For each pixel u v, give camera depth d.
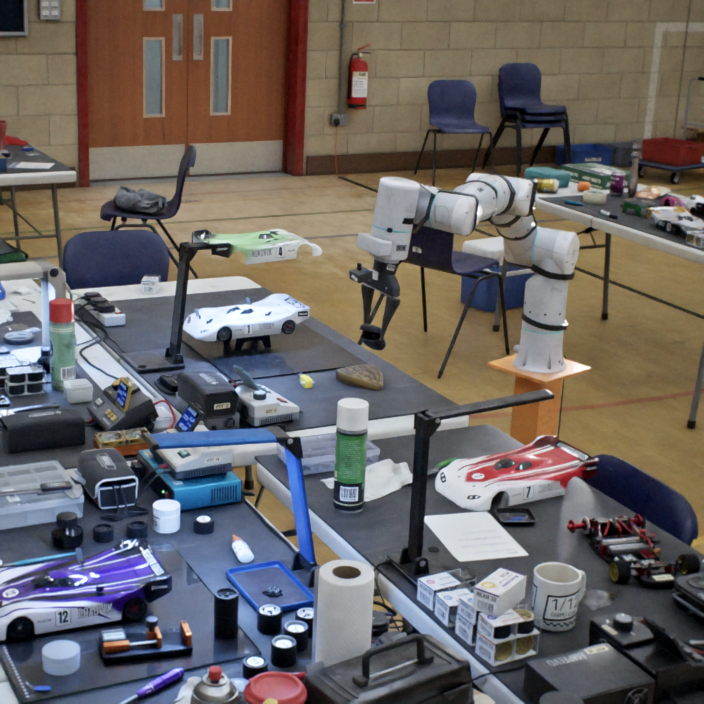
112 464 2.802
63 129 9.845
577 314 7.020
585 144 11.713
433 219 3.241
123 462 2.818
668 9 11.782
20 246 7.607
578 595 2.320
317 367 3.676
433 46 10.919
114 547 2.438
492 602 2.215
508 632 2.211
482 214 3.317
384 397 3.472
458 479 2.881
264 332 3.767
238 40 10.390
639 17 11.679
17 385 3.400
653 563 2.545
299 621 2.258
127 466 2.795
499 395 5.746
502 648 2.244
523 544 2.655
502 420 5.450
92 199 9.584
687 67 12.056
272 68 10.576
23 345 3.812
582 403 5.677
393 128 10.988
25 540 2.609
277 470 2.983
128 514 2.729
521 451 3.003
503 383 5.902
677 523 2.778
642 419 5.508
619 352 6.394
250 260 3.602
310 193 10.043
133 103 10.188
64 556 2.545
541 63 11.399
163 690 2.111
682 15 11.864
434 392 3.520
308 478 2.945
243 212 9.301
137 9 9.987
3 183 6.365
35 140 9.782
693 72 12.102
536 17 11.245
